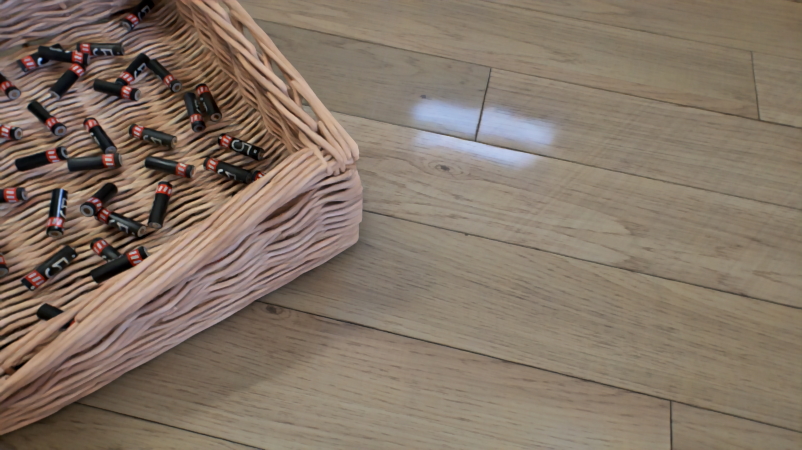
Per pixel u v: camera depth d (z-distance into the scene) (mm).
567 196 666
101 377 511
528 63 777
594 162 695
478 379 550
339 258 608
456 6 830
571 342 574
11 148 638
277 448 508
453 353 561
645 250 634
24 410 485
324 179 511
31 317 542
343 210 546
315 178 502
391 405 532
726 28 837
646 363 567
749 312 603
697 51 808
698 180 689
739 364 572
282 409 525
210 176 642
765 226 660
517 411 536
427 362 555
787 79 787
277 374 541
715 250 639
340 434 517
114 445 502
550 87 756
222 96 697
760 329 593
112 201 614
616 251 632
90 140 651
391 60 766
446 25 808
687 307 601
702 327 591
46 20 723
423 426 524
